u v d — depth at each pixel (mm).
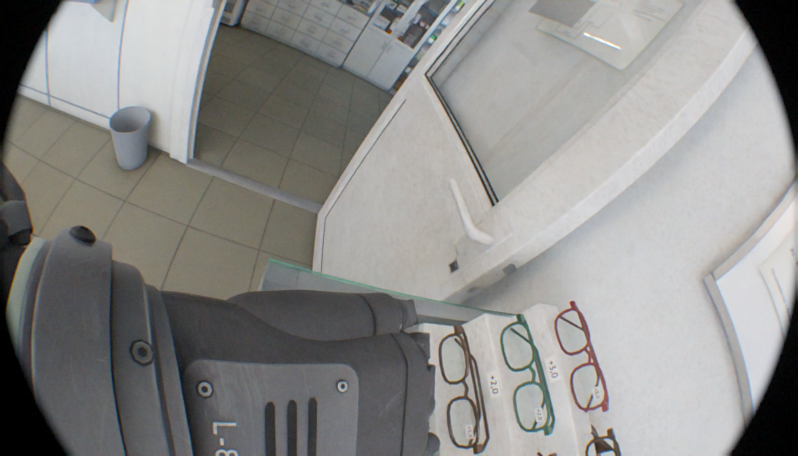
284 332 56
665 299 252
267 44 2689
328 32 2898
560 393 218
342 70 3402
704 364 162
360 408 57
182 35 745
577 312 251
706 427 111
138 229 884
